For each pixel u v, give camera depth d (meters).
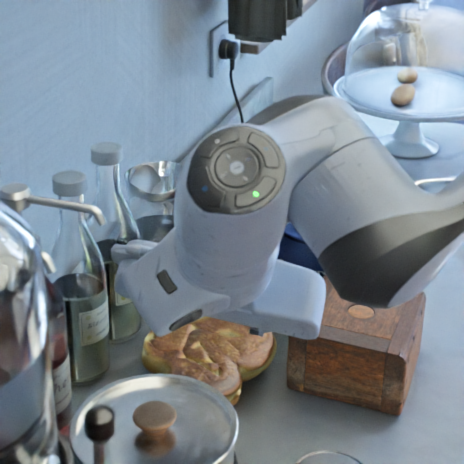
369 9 2.576
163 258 0.766
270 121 0.709
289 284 0.827
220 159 0.648
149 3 1.330
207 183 0.643
